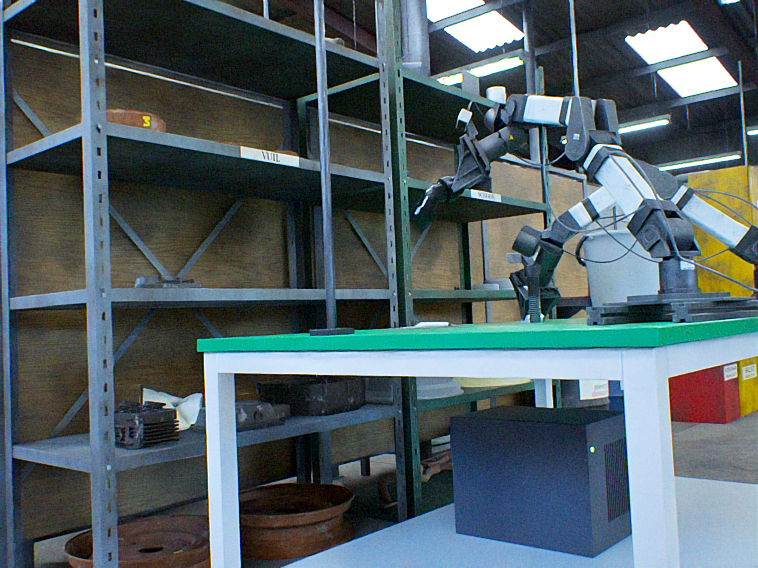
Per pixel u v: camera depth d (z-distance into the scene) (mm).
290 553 2017
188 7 1833
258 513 2175
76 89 2070
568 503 1651
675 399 5045
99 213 1587
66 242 2021
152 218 2227
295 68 2304
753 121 15321
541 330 1059
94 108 1593
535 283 1742
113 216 2106
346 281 2850
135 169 1972
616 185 1395
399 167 2376
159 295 1690
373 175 2283
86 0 1599
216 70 2291
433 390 2502
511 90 14856
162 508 2354
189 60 2196
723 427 4713
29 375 1923
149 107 2243
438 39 13015
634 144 16933
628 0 11425
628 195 1368
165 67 2245
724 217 1778
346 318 2838
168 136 1735
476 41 12990
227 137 2460
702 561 1565
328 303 1373
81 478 2011
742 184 5600
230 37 2035
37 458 1739
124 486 2104
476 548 1719
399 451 2287
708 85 14145
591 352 1020
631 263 2074
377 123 2989
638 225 1331
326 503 2208
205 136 2393
